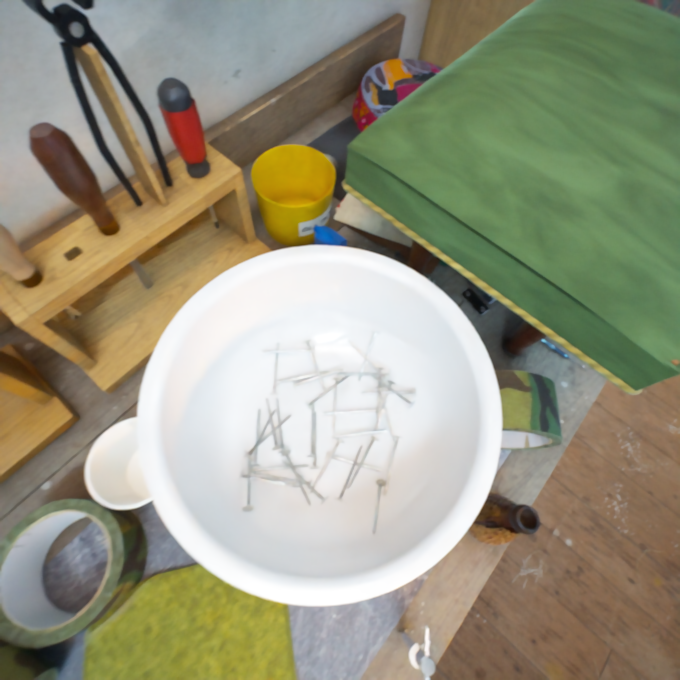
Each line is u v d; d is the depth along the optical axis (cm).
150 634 37.9
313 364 50.4
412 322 45.5
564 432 49.6
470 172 32.9
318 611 40.0
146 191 42.7
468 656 111.0
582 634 115.1
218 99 55.4
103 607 34.2
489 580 119.2
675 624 117.7
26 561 37.7
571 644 113.9
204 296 39.3
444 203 34.2
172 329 37.6
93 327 49.5
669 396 148.5
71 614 38.3
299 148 54.9
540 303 34.3
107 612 36.0
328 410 48.1
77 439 45.4
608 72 35.1
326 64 64.4
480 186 32.7
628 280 29.8
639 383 32.9
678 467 137.5
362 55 69.3
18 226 45.6
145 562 40.5
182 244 55.5
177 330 37.6
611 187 30.6
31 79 37.9
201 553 30.1
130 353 48.4
